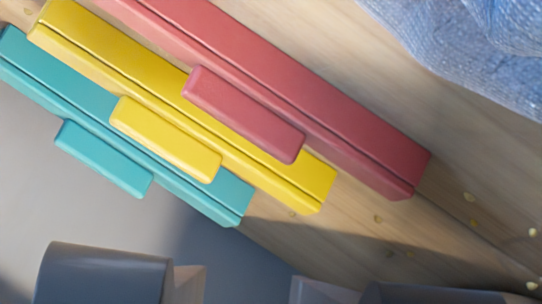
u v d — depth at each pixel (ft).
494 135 1.793
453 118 1.809
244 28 1.871
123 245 2.653
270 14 1.810
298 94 1.877
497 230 2.058
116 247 2.647
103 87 2.122
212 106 1.845
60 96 2.321
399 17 1.568
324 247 2.517
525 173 1.845
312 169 2.149
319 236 2.478
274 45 1.885
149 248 2.673
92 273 0.657
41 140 2.633
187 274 0.810
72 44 2.072
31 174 2.611
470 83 1.562
